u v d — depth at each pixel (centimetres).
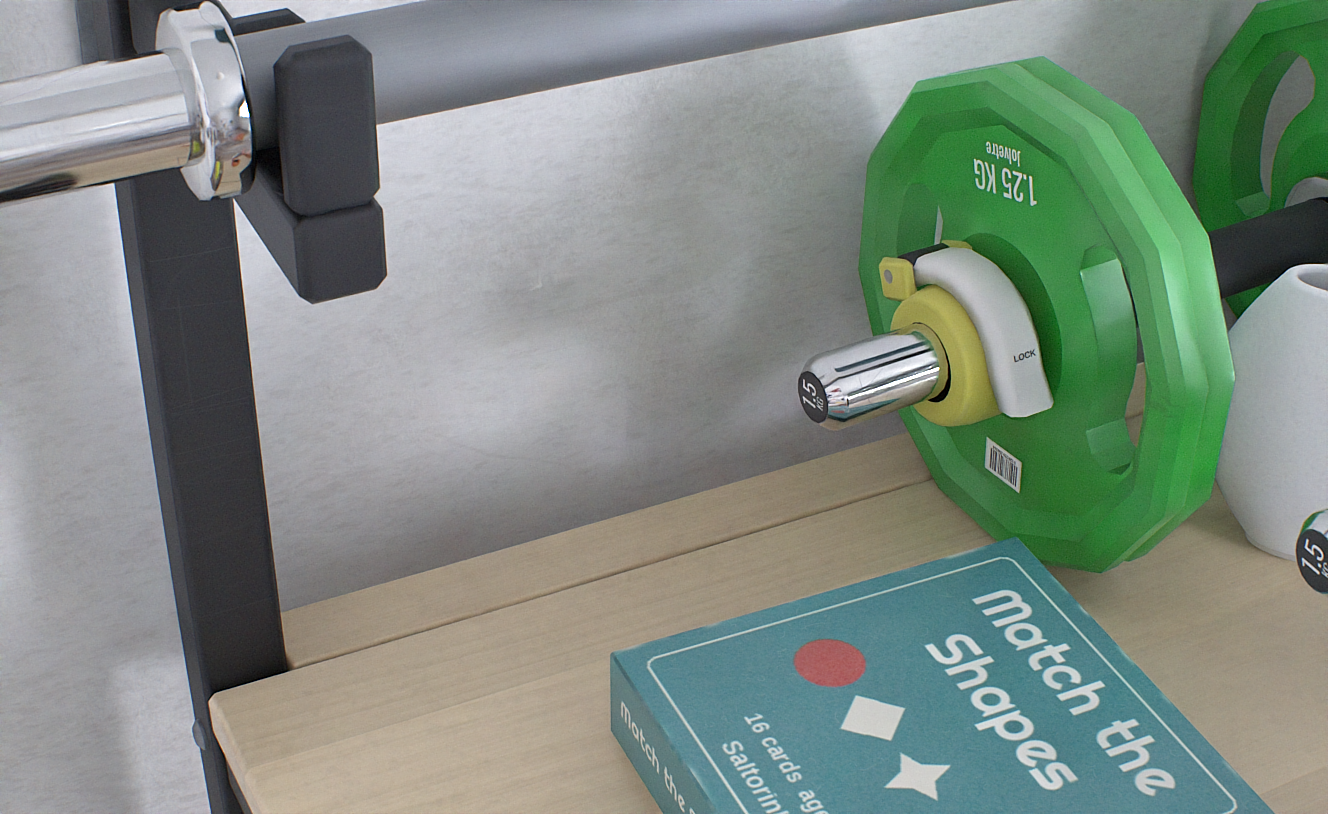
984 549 76.0
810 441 92.7
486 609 79.0
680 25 52.2
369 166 48.1
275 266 75.5
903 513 84.5
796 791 65.4
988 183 77.7
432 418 82.3
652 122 80.2
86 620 79.2
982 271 75.5
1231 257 82.3
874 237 84.4
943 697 69.2
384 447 81.9
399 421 81.6
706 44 52.9
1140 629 78.7
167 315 66.2
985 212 77.9
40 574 77.2
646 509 84.3
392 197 76.4
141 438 76.4
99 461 76.0
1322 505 80.1
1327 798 71.2
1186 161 95.2
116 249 72.1
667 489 90.1
